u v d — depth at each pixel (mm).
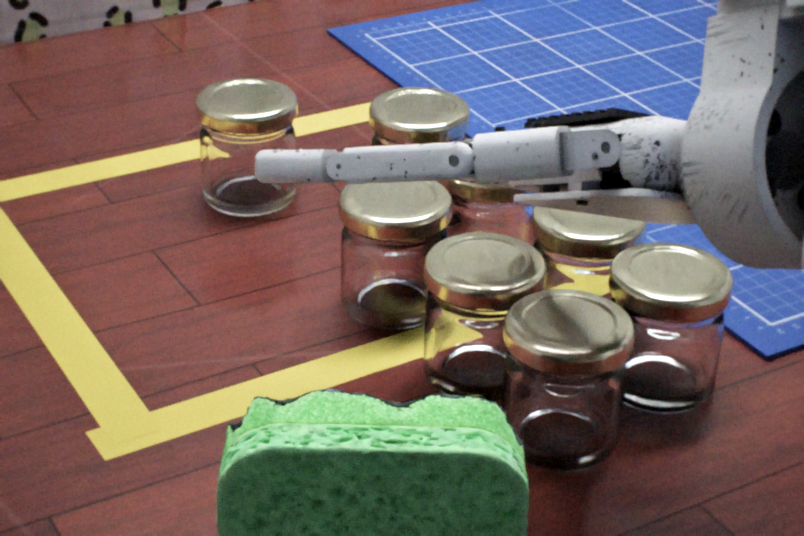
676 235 812
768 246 482
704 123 490
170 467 636
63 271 768
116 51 1011
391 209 708
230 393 682
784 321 742
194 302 747
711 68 497
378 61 1002
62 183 849
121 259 780
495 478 486
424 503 490
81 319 730
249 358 707
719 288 654
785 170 519
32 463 636
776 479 641
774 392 695
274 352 711
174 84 968
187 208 829
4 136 897
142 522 606
